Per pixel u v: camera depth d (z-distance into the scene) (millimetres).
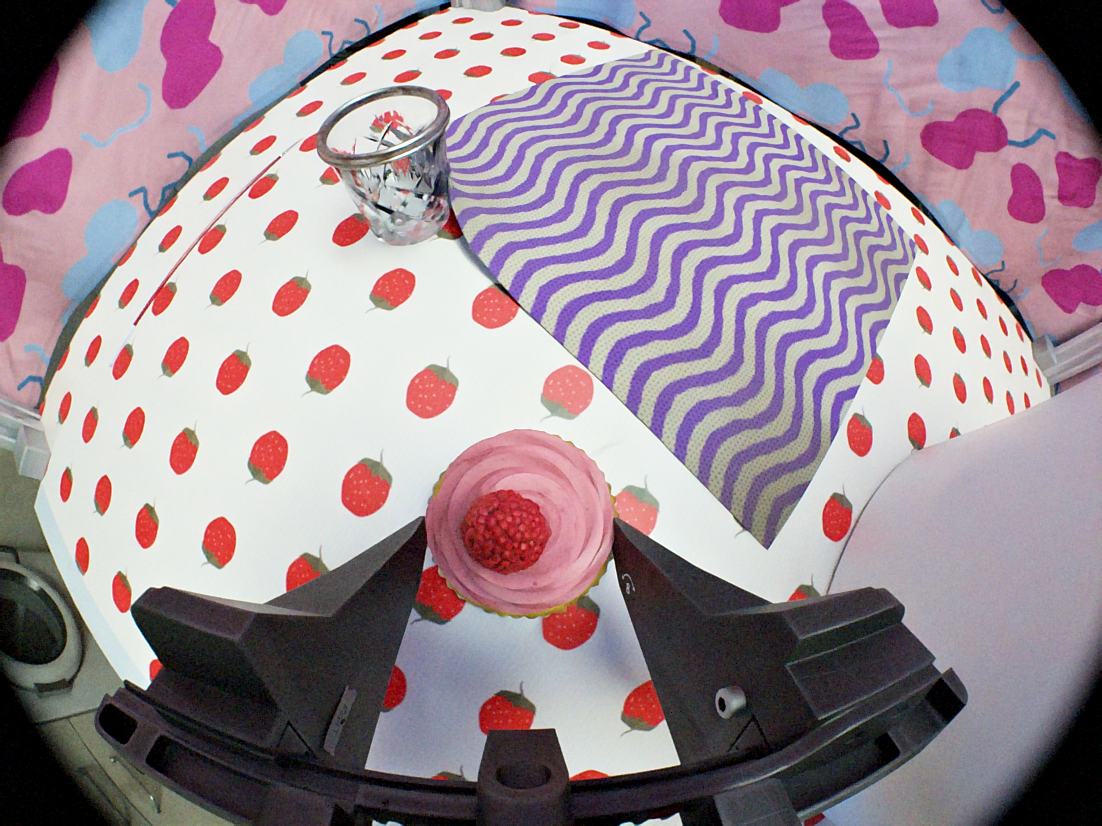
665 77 261
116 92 97
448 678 132
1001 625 54
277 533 142
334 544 144
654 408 170
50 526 117
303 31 204
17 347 107
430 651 135
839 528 162
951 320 216
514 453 105
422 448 159
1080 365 170
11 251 74
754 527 158
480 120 221
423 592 142
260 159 205
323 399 161
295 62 220
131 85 106
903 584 106
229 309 170
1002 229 195
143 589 121
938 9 96
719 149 232
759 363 182
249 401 157
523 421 165
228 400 156
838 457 172
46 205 88
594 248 193
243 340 165
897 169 263
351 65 247
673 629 78
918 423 184
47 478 123
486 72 245
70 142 82
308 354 166
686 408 171
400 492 153
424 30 272
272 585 135
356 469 153
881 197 250
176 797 308
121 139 126
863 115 238
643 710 133
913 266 227
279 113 223
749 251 204
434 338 173
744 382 178
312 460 153
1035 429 78
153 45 98
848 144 580
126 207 159
